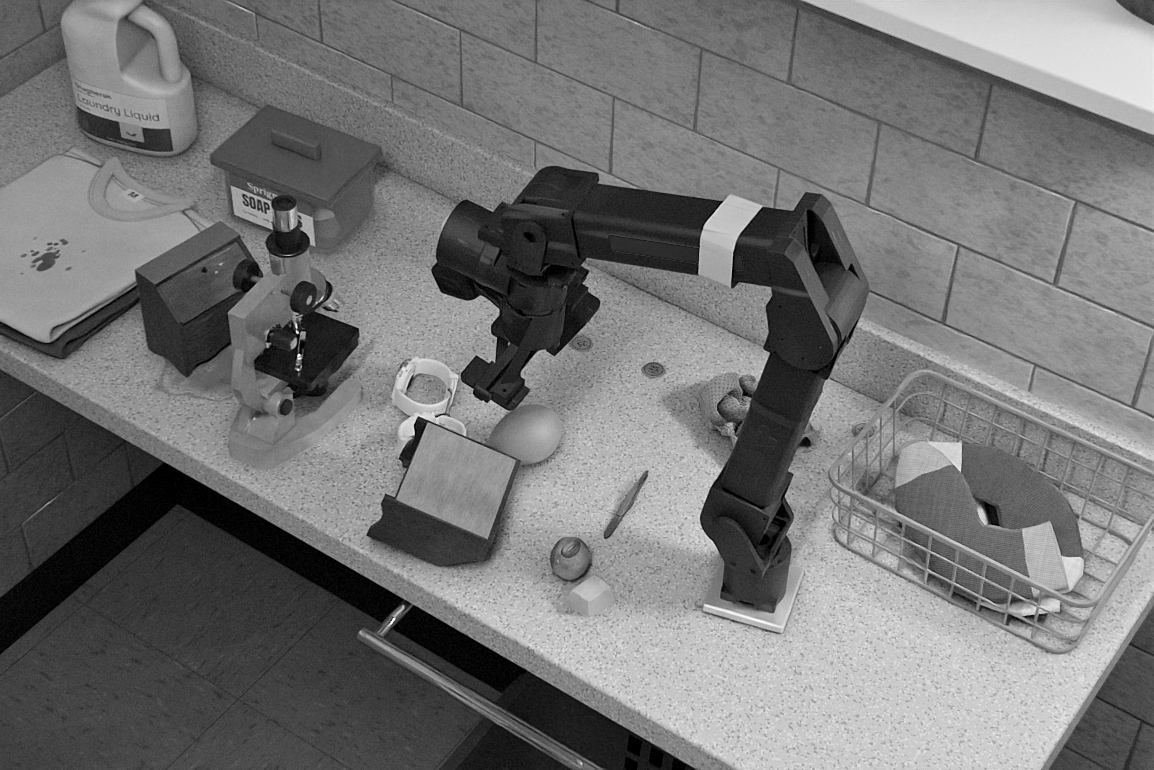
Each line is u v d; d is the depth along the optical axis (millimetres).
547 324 1825
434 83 2288
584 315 1910
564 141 2216
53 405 2856
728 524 1835
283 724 2918
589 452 2076
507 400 1843
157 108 2353
